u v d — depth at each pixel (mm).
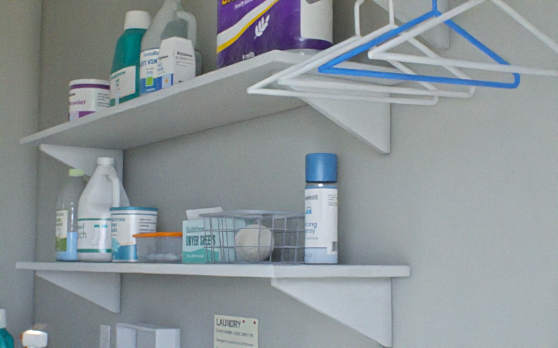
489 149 1507
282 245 1901
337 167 1855
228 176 2223
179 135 2430
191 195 2379
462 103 1565
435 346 1587
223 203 2237
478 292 1509
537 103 1427
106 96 2551
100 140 2541
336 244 1655
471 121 1545
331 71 1137
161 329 2359
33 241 3406
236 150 2198
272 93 1292
